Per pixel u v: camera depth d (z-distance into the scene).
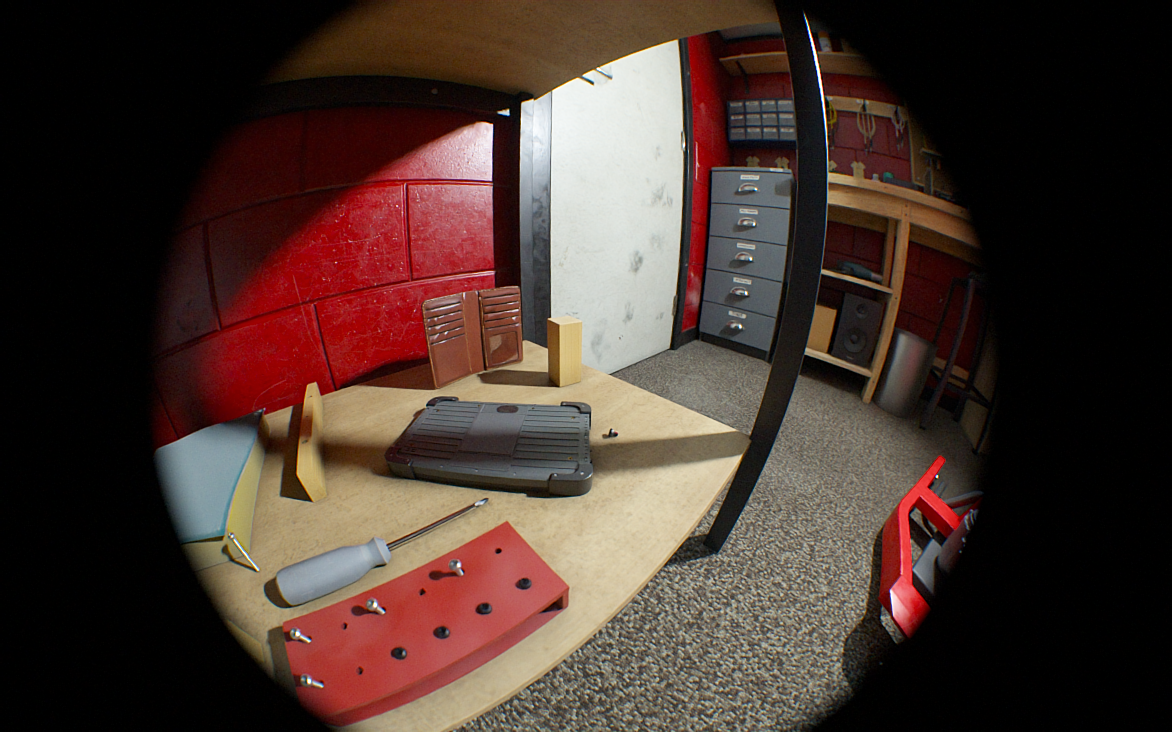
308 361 0.416
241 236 0.255
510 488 0.272
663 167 0.930
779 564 0.370
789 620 0.271
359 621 0.107
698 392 0.973
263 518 0.175
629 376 1.089
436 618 0.123
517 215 0.583
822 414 0.807
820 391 0.966
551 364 0.486
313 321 0.406
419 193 0.467
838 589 0.285
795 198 1.021
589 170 0.721
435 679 0.104
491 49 0.292
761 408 0.321
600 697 0.221
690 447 0.334
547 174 0.626
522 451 0.301
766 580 0.349
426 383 0.482
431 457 0.283
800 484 0.538
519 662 0.127
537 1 0.186
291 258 0.341
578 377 0.490
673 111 0.866
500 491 0.271
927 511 0.283
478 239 0.591
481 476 0.267
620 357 1.093
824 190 0.194
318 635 0.087
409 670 0.089
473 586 0.147
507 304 0.510
